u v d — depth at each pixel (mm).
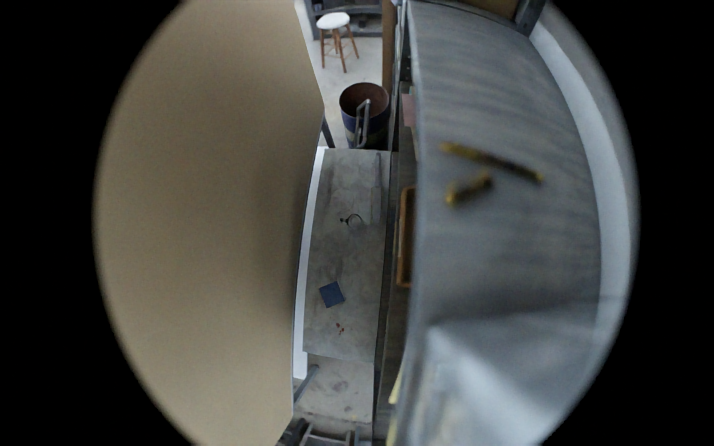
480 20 239
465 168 171
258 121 549
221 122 385
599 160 143
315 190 1606
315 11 1930
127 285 147
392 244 780
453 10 246
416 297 155
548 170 167
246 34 355
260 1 333
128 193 158
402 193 393
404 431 122
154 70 141
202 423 210
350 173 881
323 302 774
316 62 2266
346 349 728
